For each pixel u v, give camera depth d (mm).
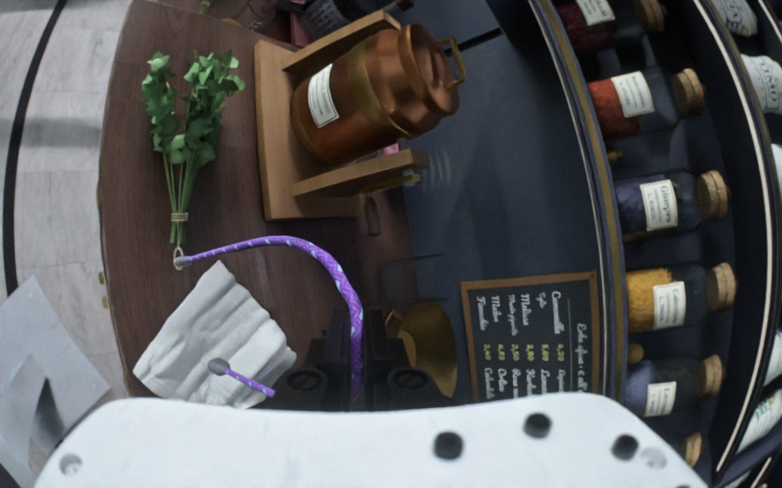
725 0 137
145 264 283
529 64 519
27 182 583
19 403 245
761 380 136
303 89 398
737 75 169
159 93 268
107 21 793
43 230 637
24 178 571
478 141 603
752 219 227
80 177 767
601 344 469
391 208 678
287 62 439
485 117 589
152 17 292
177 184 325
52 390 539
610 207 314
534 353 541
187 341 299
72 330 678
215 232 360
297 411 59
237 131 401
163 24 307
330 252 516
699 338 346
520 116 544
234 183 390
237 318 356
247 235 397
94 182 812
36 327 554
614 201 311
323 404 66
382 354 82
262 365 340
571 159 493
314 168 479
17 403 234
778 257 146
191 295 316
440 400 65
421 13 655
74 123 739
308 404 62
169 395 264
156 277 292
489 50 565
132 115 281
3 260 477
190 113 291
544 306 528
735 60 160
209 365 213
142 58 287
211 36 371
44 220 643
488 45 565
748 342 217
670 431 356
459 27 601
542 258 540
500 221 588
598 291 475
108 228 254
